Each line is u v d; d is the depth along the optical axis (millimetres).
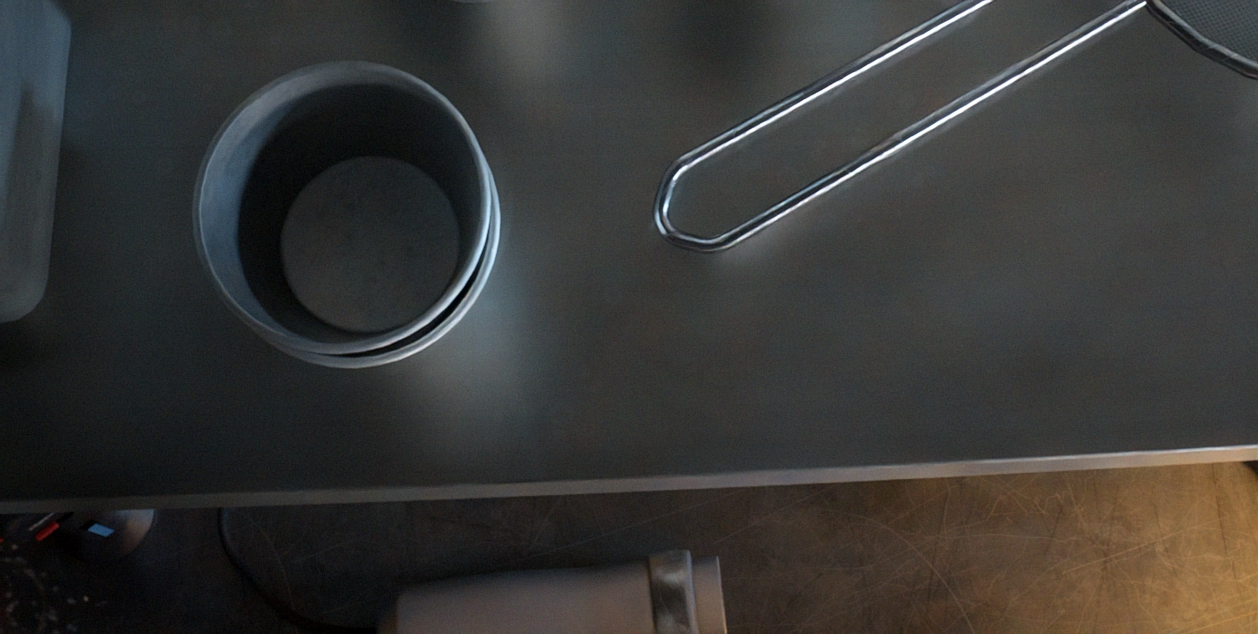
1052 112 744
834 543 1437
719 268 729
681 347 721
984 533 1439
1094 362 720
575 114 744
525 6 755
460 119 662
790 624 1422
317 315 698
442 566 1432
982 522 1441
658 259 730
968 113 744
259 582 1422
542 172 738
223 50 750
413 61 749
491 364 720
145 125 742
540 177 738
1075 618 1423
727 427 714
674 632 1372
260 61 749
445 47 751
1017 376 719
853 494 1446
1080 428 714
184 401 716
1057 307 725
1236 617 1423
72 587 1426
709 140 728
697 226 733
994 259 730
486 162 683
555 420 714
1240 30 737
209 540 1436
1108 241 732
